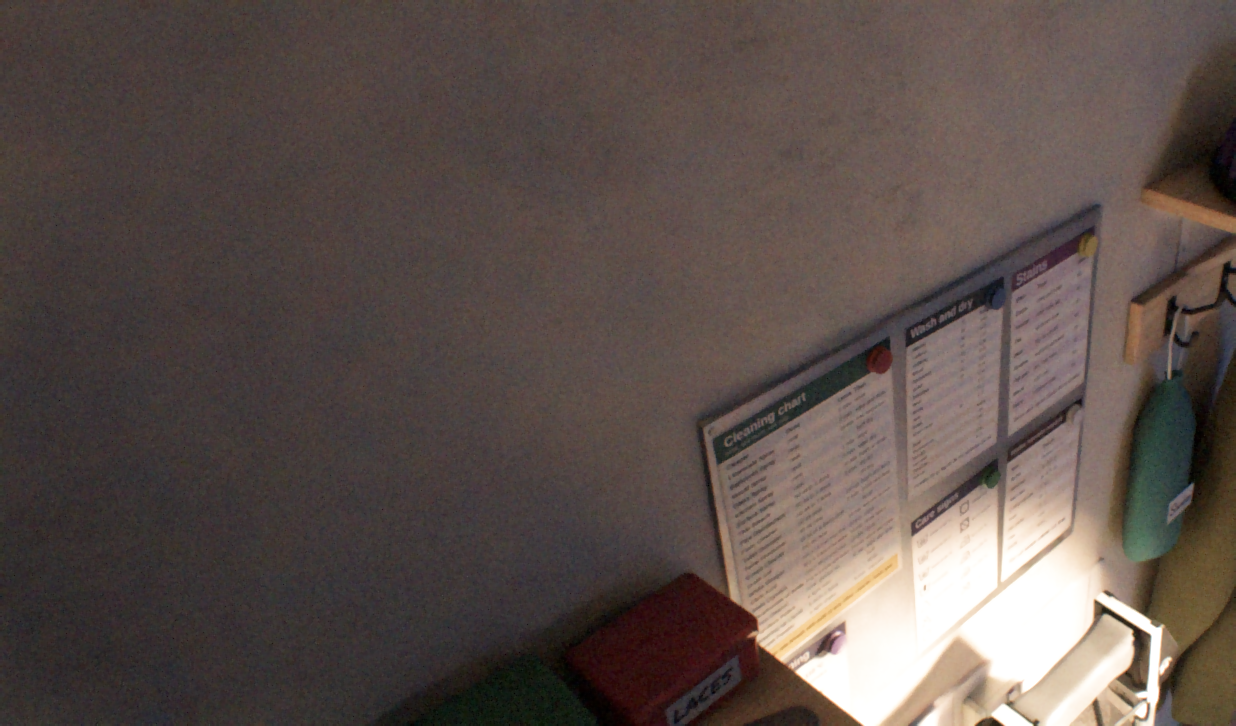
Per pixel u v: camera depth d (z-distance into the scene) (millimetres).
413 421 699
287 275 606
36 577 573
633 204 758
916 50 906
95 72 507
